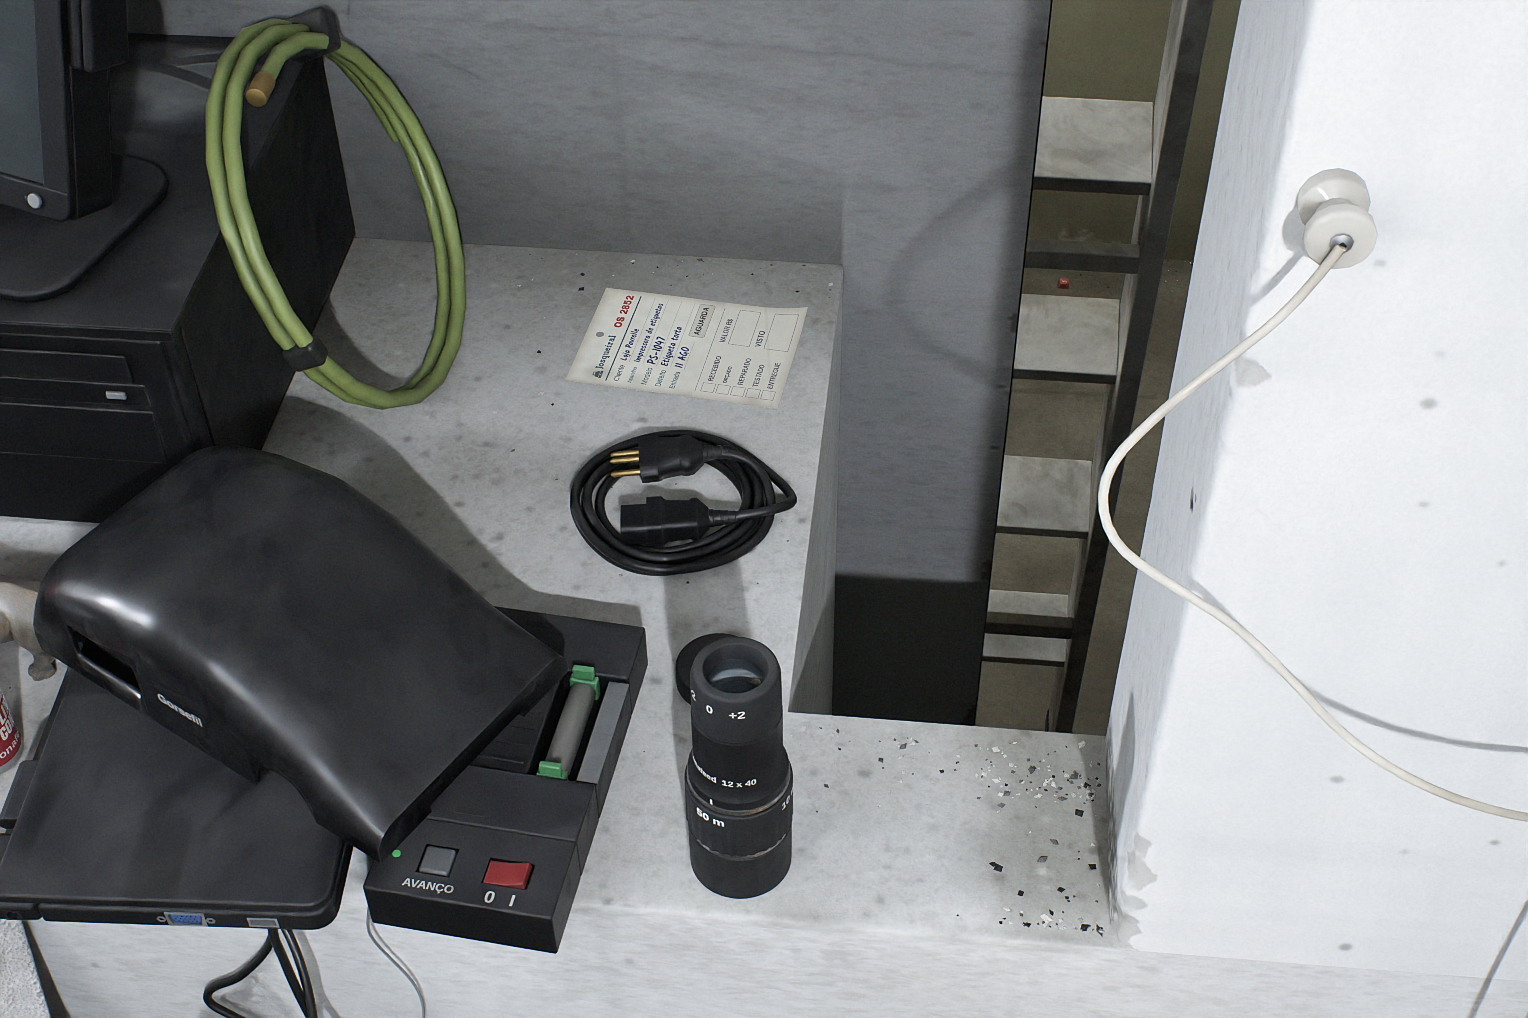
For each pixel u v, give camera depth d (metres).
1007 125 1.288
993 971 0.993
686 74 1.287
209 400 1.137
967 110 1.283
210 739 0.971
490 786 1.001
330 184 1.336
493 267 1.387
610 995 1.051
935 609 1.629
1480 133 0.619
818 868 1.005
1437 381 0.692
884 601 1.629
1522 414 0.698
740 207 1.359
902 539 1.574
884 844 1.016
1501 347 0.678
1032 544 2.586
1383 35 0.598
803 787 1.044
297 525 0.990
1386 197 0.640
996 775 1.048
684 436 1.212
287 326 1.132
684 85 1.293
